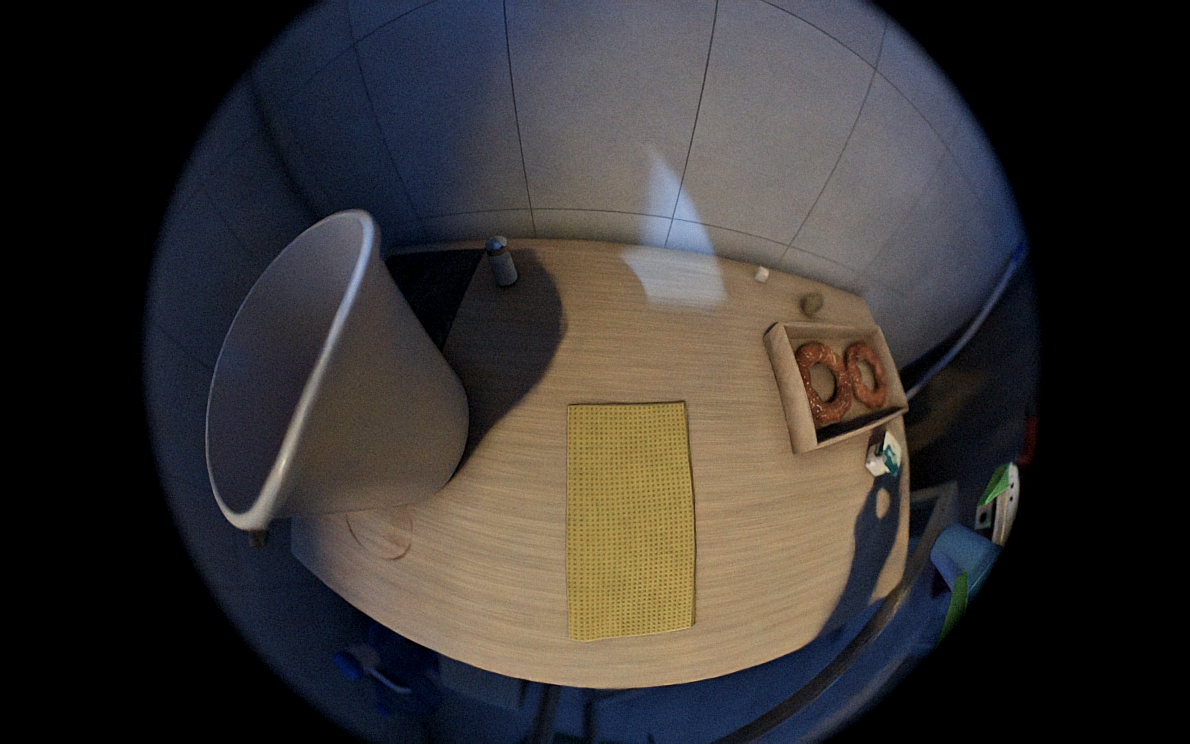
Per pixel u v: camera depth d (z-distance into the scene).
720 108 0.227
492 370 0.348
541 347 0.365
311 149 0.212
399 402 0.156
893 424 0.294
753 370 0.351
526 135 0.298
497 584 0.223
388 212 0.406
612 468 0.290
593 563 0.238
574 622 0.199
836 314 0.409
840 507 0.245
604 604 0.214
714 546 0.245
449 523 0.254
